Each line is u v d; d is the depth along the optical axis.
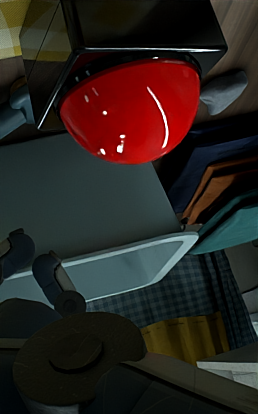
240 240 0.746
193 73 0.287
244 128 0.605
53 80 0.282
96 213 0.466
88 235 0.455
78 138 0.289
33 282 0.762
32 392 0.053
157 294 1.498
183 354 1.350
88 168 0.489
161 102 0.270
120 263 0.785
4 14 0.324
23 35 0.332
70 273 0.773
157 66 0.269
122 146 0.277
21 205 0.466
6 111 0.400
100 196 0.475
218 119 0.596
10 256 0.264
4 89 0.410
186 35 0.280
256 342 1.311
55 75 0.278
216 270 1.550
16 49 0.362
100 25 0.260
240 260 1.753
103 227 0.460
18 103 0.395
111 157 0.288
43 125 0.317
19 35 0.341
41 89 0.303
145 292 1.502
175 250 0.534
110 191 0.478
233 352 1.218
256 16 0.411
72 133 0.291
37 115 0.314
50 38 0.282
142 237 0.457
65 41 0.261
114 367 0.054
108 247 0.451
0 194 0.470
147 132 0.273
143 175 0.493
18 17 0.331
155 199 0.482
